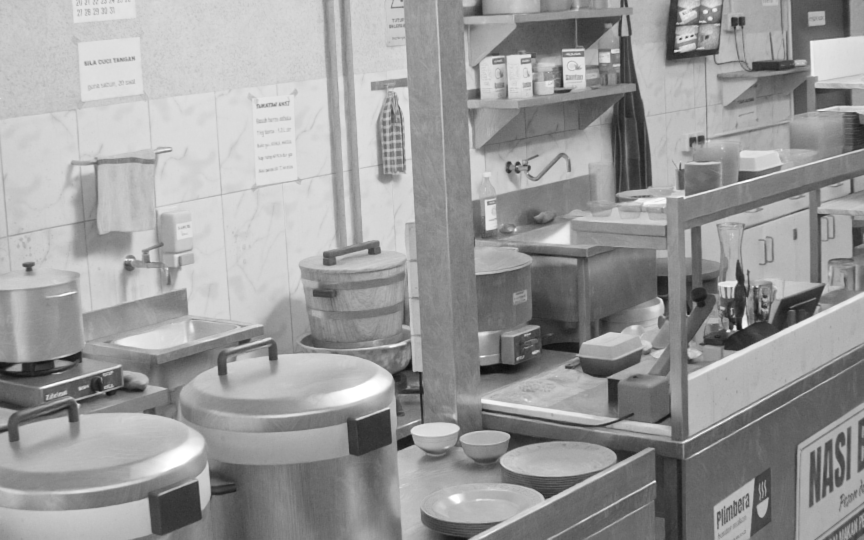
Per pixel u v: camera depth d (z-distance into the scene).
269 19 5.399
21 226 4.611
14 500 2.274
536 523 2.977
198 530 2.411
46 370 4.210
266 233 5.463
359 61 5.793
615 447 3.535
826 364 4.029
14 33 4.535
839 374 4.095
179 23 5.065
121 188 4.812
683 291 3.383
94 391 4.235
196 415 2.700
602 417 3.595
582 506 3.106
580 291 6.088
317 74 5.615
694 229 6.782
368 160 5.872
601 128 7.159
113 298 4.923
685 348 3.407
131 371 4.704
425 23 3.535
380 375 2.799
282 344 5.564
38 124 4.635
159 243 4.951
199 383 2.785
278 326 5.542
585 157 7.065
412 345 3.726
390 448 2.787
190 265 5.182
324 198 5.691
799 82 8.587
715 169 3.623
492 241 6.292
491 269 5.723
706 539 3.543
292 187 5.552
